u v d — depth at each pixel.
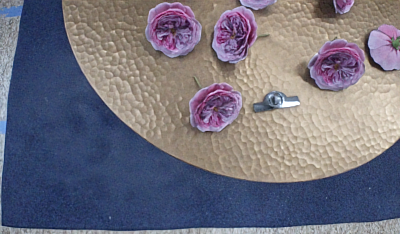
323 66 0.598
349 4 0.654
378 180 1.048
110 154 0.998
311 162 0.601
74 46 0.613
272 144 0.603
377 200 1.033
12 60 1.043
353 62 0.577
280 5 0.667
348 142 0.615
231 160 0.590
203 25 0.644
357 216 1.017
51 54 1.052
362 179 1.044
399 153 1.074
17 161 0.970
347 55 0.575
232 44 0.592
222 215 0.985
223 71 0.626
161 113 0.598
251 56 0.638
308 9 0.671
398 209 1.032
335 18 0.672
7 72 1.033
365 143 0.618
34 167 0.971
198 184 0.999
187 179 1.000
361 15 0.679
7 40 1.056
